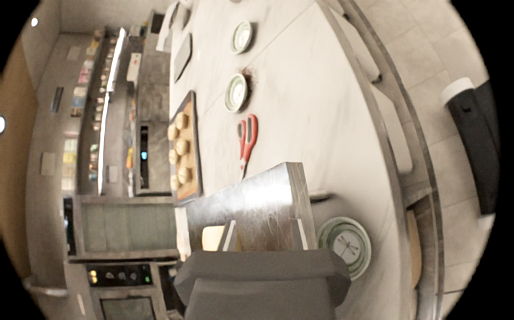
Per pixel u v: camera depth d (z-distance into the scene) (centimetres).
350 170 30.2
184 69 96.8
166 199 225.9
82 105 245.3
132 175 231.7
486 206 43.1
